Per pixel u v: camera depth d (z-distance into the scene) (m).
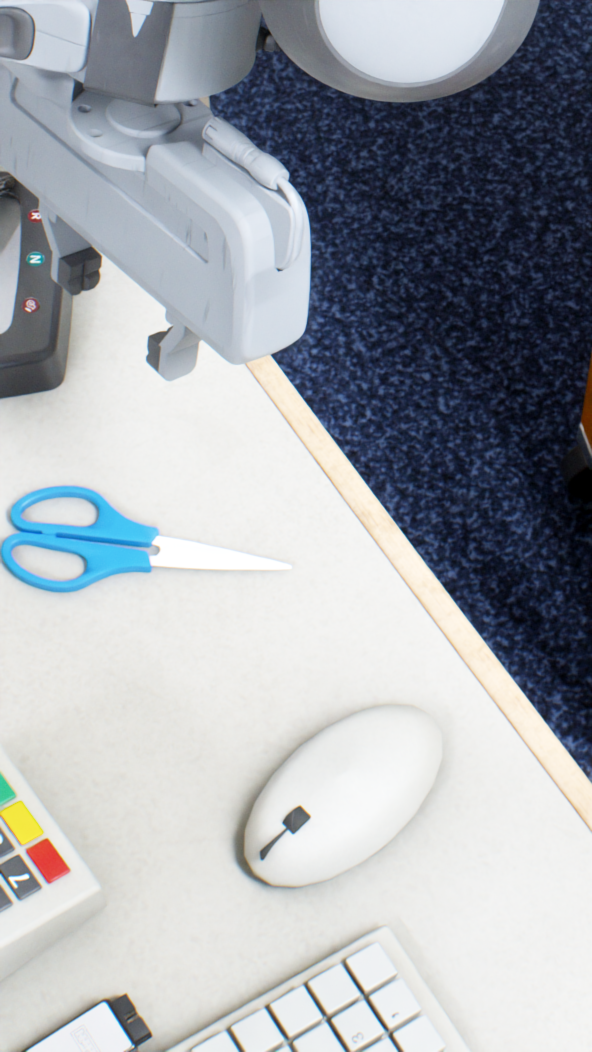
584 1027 0.913
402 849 0.958
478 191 2.118
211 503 1.061
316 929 0.932
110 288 1.137
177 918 0.930
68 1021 0.886
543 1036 0.909
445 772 0.983
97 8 0.838
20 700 0.988
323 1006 0.891
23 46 0.856
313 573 1.042
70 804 0.958
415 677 1.012
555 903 0.947
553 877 0.955
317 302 2.022
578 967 0.930
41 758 0.971
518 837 0.966
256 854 0.934
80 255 0.980
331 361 1.983
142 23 0.841
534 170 2.140
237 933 0.928
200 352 1.116
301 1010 0.888
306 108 2.167
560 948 0.935
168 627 1.018
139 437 1.082
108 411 1.090
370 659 1.016
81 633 1.012
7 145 0.964
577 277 2.062
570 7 2.279
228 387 1.104
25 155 0.955
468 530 1.884
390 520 1.064
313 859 0.929
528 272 2.062
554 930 0.940
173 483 1.067
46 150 0.942
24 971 0.909
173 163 0.877
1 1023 0.893
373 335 2.004
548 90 2.206
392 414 1.952
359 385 1.969
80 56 0.852
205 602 1.027
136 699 0.993
